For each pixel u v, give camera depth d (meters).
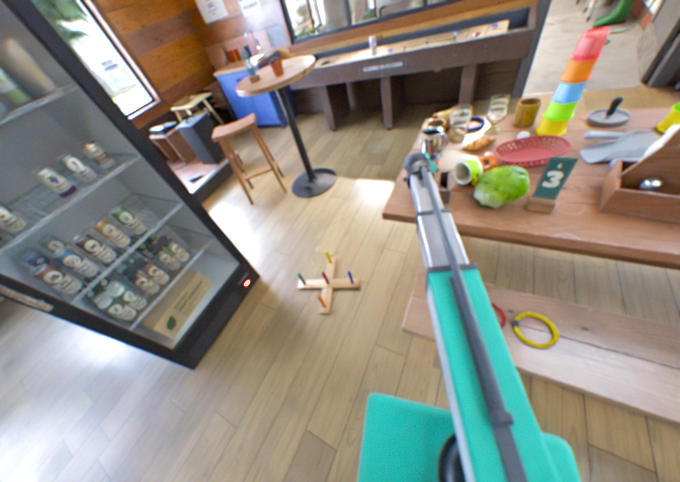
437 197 0.651
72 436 1.532
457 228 0.897
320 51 3.198
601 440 0.950
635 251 0.675
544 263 1.443
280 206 2.531
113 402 1.607
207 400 1.453
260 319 1.716
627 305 1.205
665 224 0.685
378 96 3.295
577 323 0.840
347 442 1.153
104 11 2.895
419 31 2.560
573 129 1.030
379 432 0.478
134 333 1.212
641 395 0.692
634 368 0.731
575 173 0.881
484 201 0.868
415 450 0.448
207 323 1.585
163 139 3.437
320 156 2.984
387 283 1.633
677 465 0.867
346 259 1.855
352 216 2.144
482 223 0.849
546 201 0.793
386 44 2.768
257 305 1.801
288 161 3.121
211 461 1.249
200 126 2.874
